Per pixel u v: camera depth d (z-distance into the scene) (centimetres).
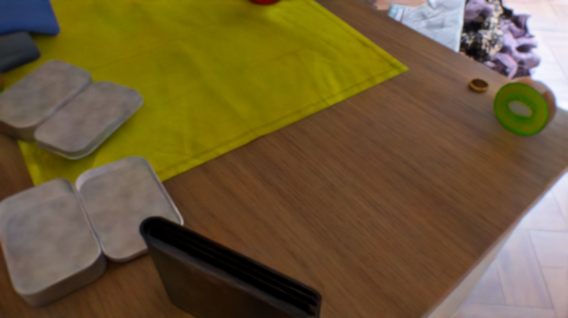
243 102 47.7
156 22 56.8
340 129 45.3
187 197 39.4
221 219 37.9
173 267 27.2
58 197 38.9
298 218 38.1
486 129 45.6
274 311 24.4
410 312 32.7
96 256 33.0
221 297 26.8
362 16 59.7
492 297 112.1
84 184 39.3
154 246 26.5
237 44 54.8
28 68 51.1
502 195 40.0
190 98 48.0
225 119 45.9
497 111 45.7
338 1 62.2
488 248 36.7
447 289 34.1
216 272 24.9
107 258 35.3
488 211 38.8
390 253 36.0
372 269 35.0
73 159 42.0
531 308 110.4
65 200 38.8
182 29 56.7
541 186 40.8
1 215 36.4
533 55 172.1
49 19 54.7
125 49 53.8
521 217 40.0
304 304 25.1
